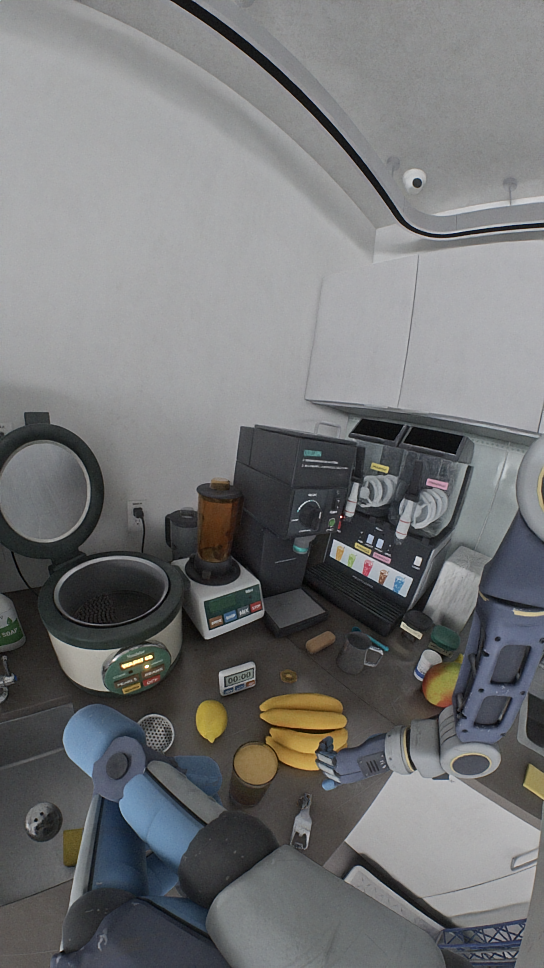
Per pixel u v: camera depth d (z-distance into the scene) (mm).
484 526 987
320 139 637
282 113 531
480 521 999
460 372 692
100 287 547
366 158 554
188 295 713
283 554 787
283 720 398
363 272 879
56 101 222
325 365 1083
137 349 680
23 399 521
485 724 186
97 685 391
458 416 718
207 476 990
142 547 808
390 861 428
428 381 774
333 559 1030
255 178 661
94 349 602
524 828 219
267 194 716
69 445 543
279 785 326
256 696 505
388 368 875
